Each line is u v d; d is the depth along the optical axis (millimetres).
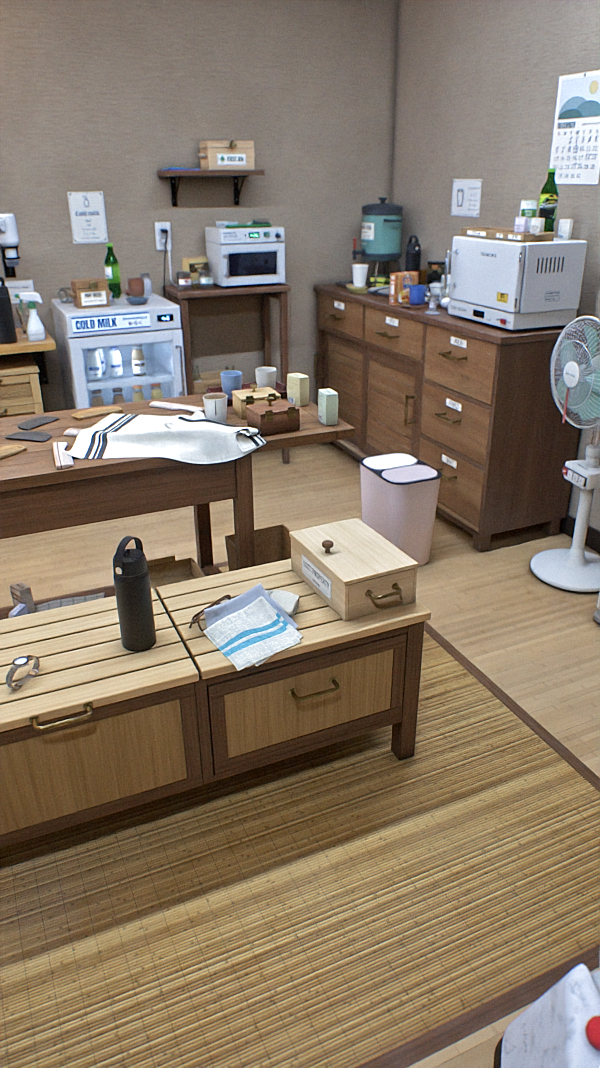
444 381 2898
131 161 3225
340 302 3566
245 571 1881
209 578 1849
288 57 3320
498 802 1742
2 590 2658
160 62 3119
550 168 2541
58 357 3422
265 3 3193
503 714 2032
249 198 3496
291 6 3240
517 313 2556
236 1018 1288
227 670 1525
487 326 2705
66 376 3228
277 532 2540
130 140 3191
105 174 3203
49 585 2690
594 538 2902
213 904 1498
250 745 1642
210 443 1820
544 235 2474
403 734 1836
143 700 1474
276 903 1500
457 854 1607
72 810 1511
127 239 3345
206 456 1814
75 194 3185
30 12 2862
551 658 2266
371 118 3584
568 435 2849
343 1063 1219
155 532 3090
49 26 2907
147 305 3069
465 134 3168
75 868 1579
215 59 3201
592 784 1790
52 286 3293
